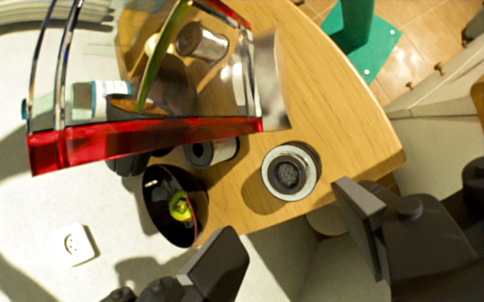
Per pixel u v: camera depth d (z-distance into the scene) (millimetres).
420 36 484
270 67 178
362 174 179
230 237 71
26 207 139
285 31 191
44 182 195
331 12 702
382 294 330
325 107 189
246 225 277
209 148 206
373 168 171
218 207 300
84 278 180
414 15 456
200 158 218
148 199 307
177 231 304
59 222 194
